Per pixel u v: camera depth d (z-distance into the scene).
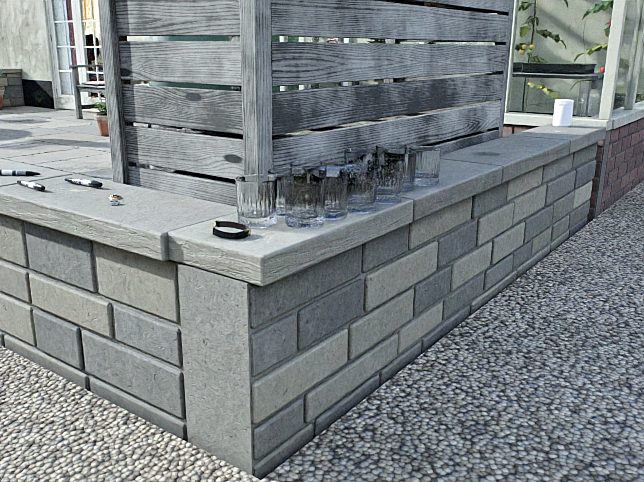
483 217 1.999
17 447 1.337
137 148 1.724
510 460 1.307
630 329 1.921
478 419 1.450
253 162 1.461
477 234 1.991
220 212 1.395
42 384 1.585
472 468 1.281
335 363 1.421
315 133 1.612
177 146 1.627
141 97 1.667
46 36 9.101
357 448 1.342
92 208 1.421
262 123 1.438
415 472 1.268
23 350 1.751
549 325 1.945
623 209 3.355
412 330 1.723
